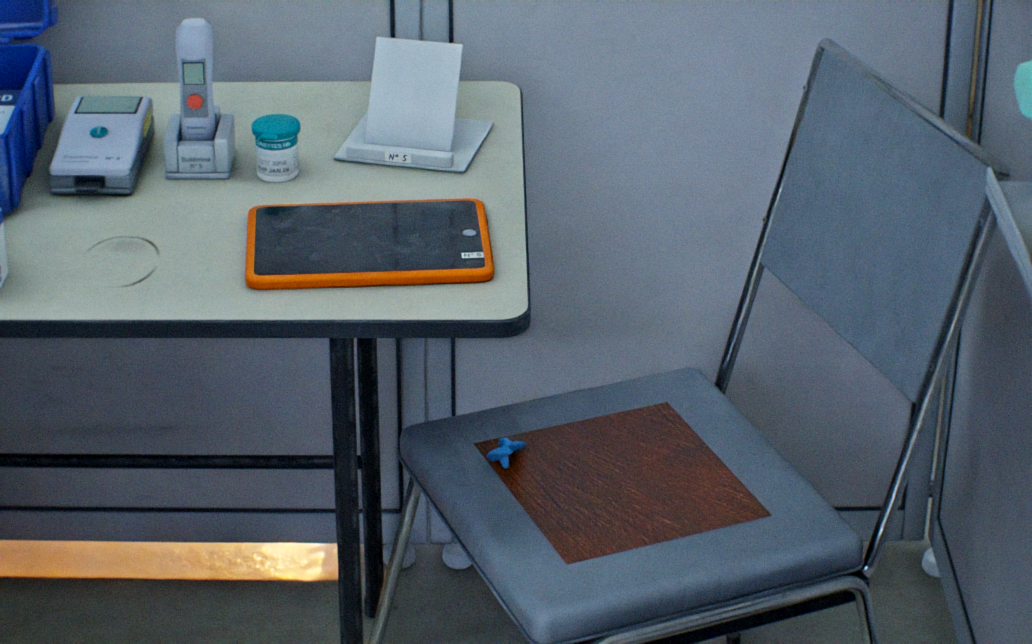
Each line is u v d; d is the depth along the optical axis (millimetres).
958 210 2399
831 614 3128
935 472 3172
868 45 2874
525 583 2396
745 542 2461
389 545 3220
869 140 2547
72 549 3247
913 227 2468
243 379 3086
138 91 2795
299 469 3153
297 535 3197
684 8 2848
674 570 2416
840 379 3099
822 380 3099
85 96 2651
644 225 2987
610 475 2574
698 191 2966
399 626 3101
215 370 3079
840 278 2583
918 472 3163
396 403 3106
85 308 2315
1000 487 2789
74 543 3261
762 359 3083
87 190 2511
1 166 2463
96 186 2515
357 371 3082
